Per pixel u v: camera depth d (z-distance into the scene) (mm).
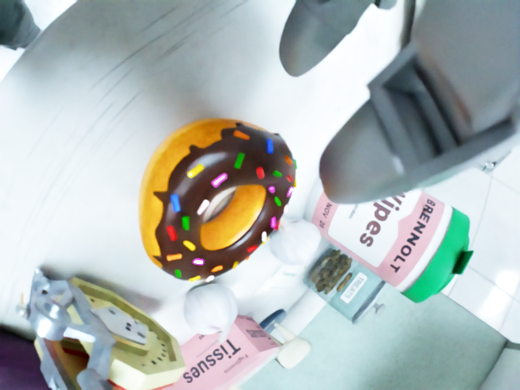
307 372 388
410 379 276
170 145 81
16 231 59
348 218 197
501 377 124
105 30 57
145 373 56
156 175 80
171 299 159
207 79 99
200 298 152
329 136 205
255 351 191
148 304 143
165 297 153
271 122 143
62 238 79
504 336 195
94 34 55
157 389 63
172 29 74
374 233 178
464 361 229
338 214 205
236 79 110
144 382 54
